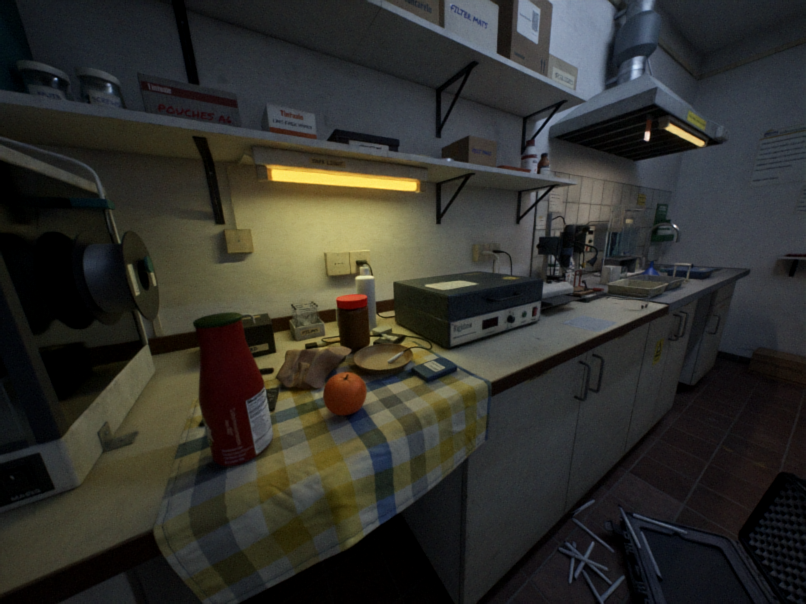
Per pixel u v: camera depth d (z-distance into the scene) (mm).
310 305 911
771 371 2155
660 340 1298
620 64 1567
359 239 1025
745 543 918
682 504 1200
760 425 1660
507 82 1036
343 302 692
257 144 633
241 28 734
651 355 1269
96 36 608
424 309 792
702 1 1798
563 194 1641
